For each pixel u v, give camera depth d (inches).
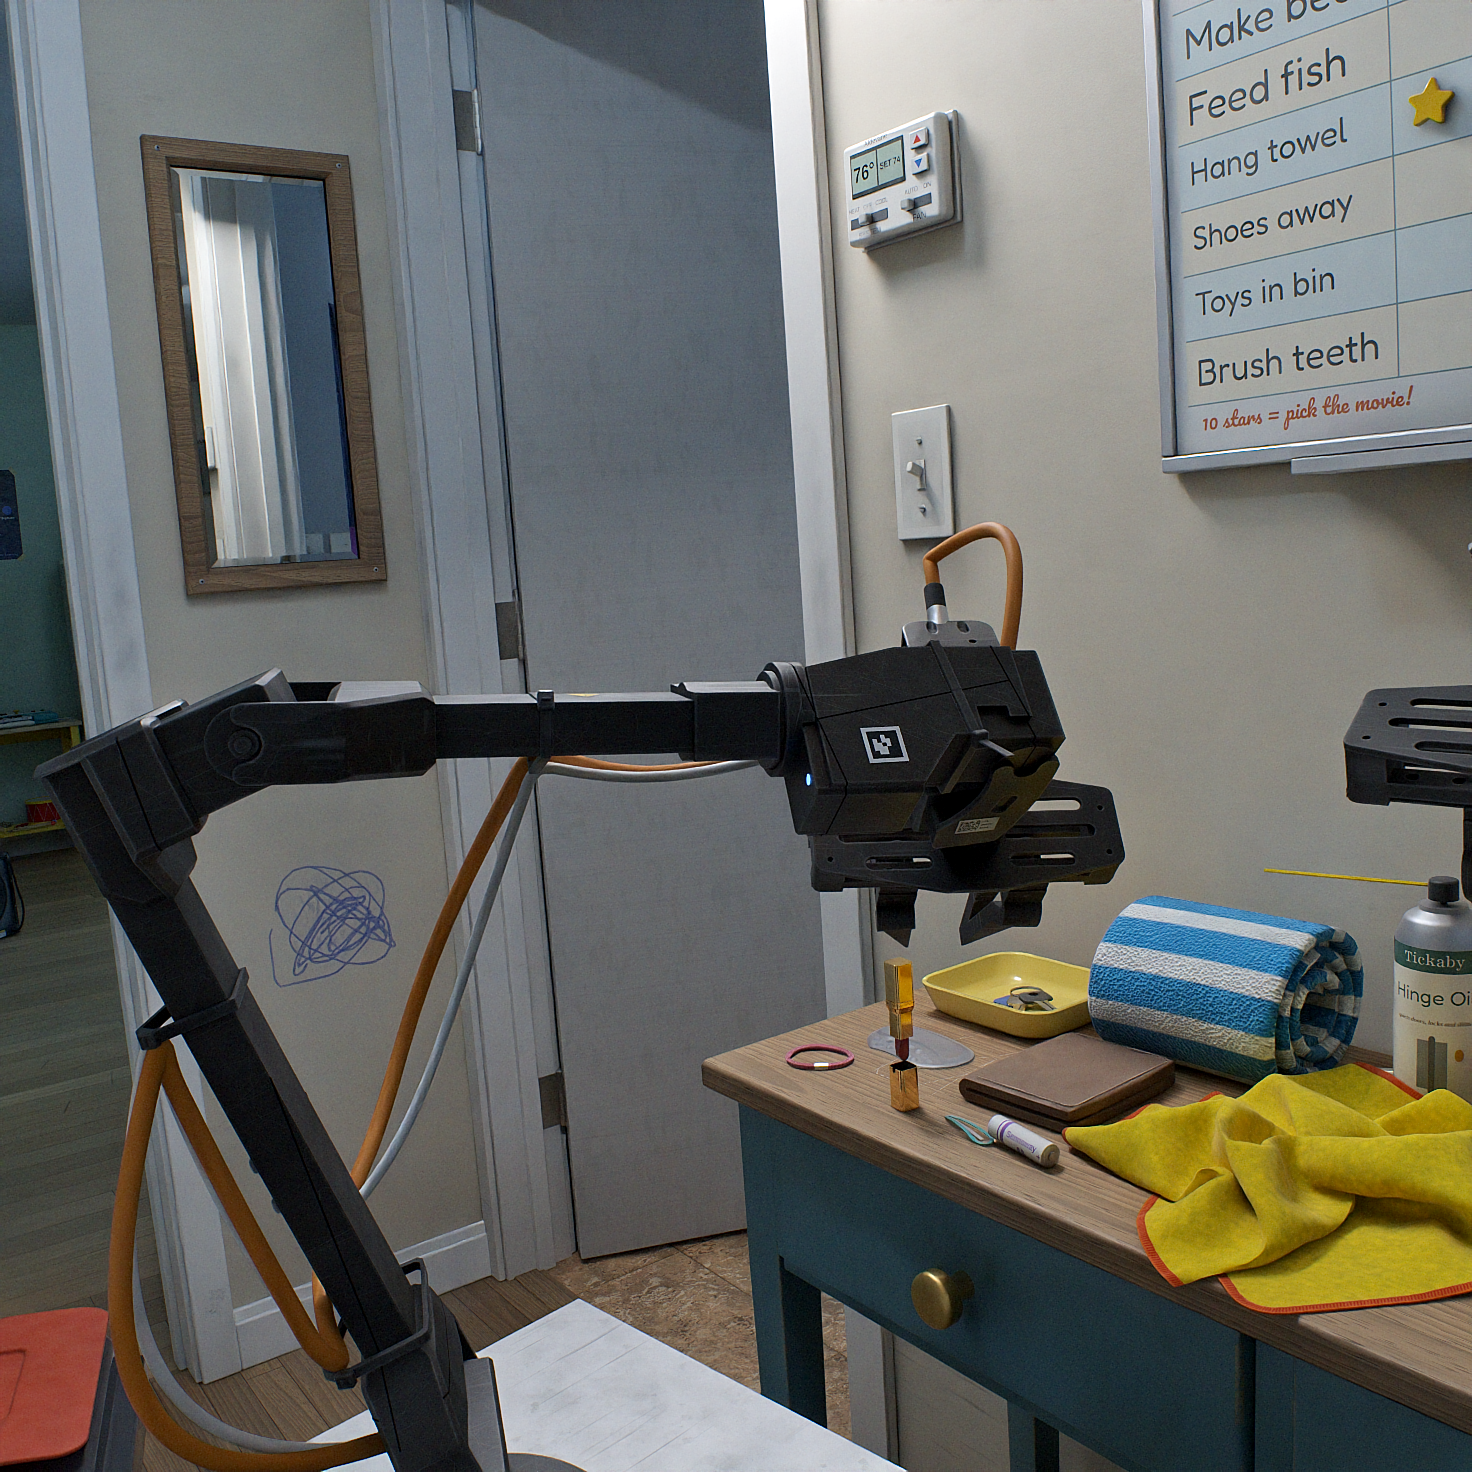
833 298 49.80
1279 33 34.45
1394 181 32.65
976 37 42.97
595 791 84.69
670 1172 88.71
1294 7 34.01
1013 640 24.48
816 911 89.33
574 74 79.64
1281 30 34.39
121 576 71.40
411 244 78.27
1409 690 19.46
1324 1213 26.75
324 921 79.87
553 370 81.24
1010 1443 46.87
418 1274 84.25
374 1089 82.37
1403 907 35.42
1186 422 38.36
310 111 76.13
